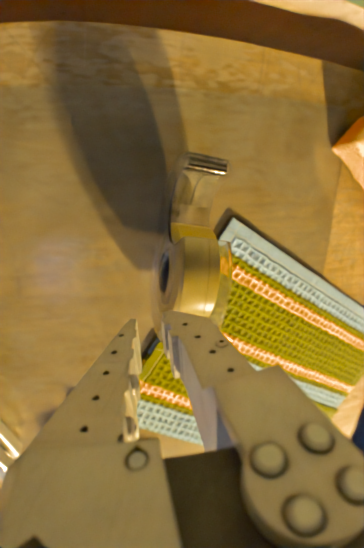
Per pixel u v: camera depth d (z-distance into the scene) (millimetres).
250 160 233
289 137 234
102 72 184
